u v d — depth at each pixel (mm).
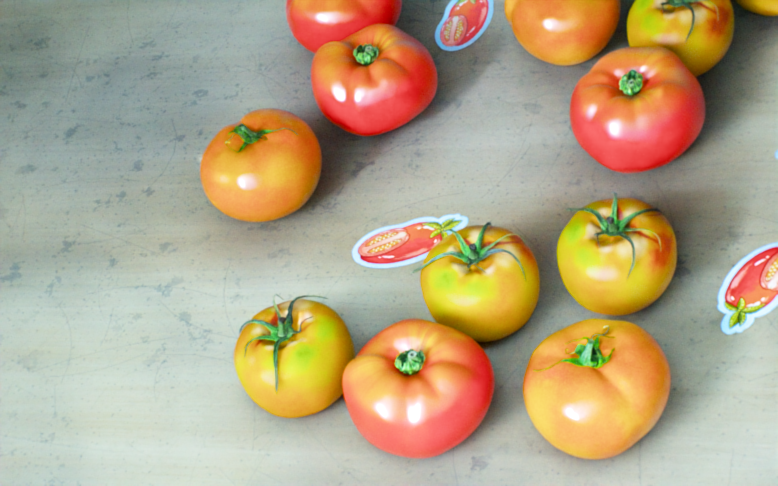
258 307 1058
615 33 1155
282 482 958
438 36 1198
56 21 1324
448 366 912
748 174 1036
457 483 929
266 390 954
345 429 974
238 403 1007
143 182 1166
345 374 931
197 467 981
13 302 1114
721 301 972
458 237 978
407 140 1131
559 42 1103
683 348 956
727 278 983
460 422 910
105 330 1076
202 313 1066
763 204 1016
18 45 1314
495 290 955
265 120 1088
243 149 1077
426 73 1111
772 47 1109
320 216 1101
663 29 1072
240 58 1236
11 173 1207
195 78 1232
